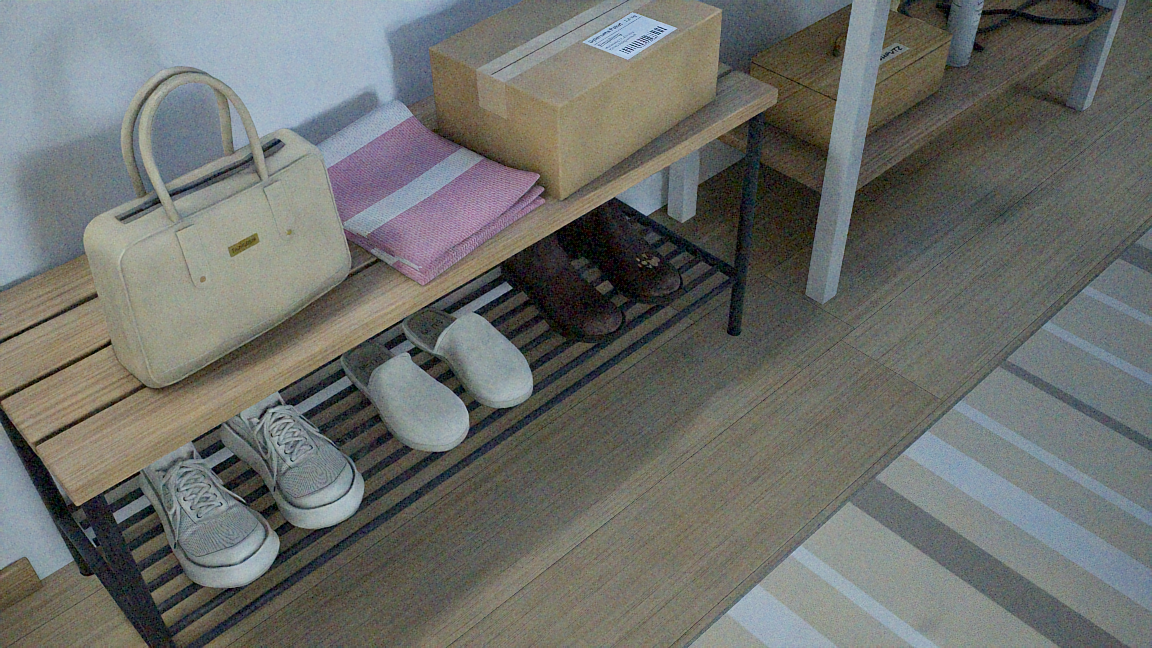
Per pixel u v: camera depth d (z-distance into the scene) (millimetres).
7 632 1411
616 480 1579
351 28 1383
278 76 1343
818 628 1389
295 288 1135
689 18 1380
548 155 1286
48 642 1399
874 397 1691
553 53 1319
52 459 1028
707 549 1487
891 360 1751
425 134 1387
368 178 1322
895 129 1836
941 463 1585
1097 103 2310
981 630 1383
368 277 1218
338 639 1395
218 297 1065
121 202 1278
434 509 1546
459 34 1360
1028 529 1496
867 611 1406
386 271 1225
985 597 1418
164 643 1201
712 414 1671
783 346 1779
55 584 1464
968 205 2053
